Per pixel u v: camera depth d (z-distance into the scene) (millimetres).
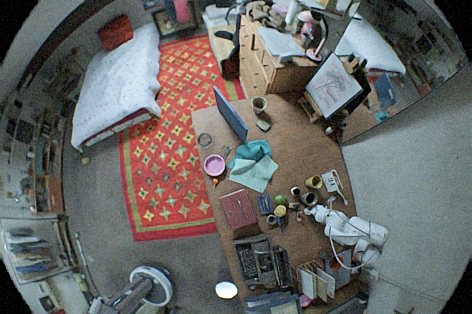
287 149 956
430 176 288
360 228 456
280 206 836
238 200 826
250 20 862
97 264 1369
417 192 370
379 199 655
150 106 1511
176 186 1631
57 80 1468
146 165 1671
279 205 849
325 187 911
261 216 878
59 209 1344
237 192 834
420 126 318
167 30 2004
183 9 1328
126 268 1405
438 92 165
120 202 1581
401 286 319
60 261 1030
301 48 826
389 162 556
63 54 1116
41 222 944
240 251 813
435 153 252
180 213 1575
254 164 910
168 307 1312
